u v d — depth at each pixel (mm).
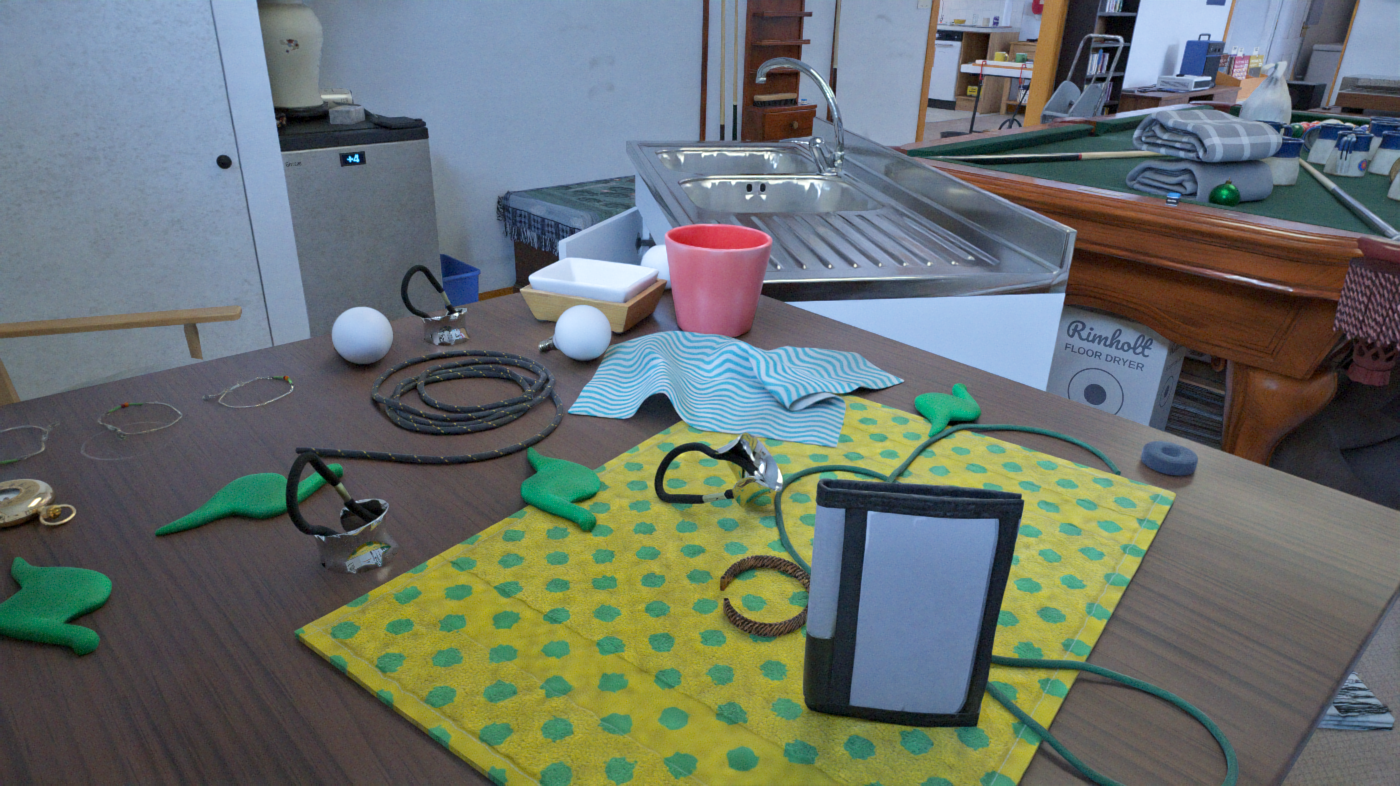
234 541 557
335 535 519
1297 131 3198
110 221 1808
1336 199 2239
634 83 3716
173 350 1965
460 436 695
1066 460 676
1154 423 2561
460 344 872
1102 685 460
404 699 432
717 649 471
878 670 413
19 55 1630
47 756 401
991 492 380
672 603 506
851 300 1208
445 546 558
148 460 647
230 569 531
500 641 472
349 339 788
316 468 524
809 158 2114
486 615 492
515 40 3297
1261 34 8487
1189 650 487
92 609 491
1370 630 507
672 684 447
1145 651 485
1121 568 548
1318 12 9318
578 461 663
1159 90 6480
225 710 429
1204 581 546
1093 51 6203
